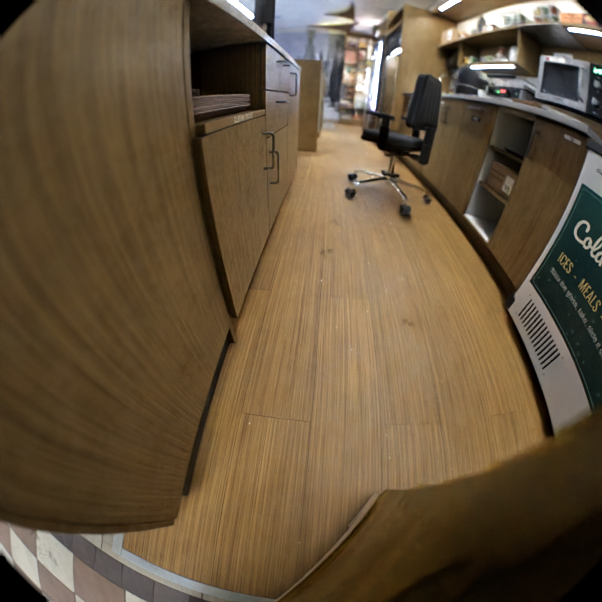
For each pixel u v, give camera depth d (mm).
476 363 707
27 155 79
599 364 315
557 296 542
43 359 125
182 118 291
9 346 87
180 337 402
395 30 1827
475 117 1020
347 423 583
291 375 681
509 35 583
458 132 1260
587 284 401
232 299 630
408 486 451
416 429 563
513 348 744
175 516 309
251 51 499
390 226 1340
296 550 342
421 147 1319
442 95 1306
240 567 295
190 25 254
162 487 294
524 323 711
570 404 395
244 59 519
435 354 738
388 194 1723
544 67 378
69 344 161
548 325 577
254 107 647
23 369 100
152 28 134
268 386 652
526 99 616
